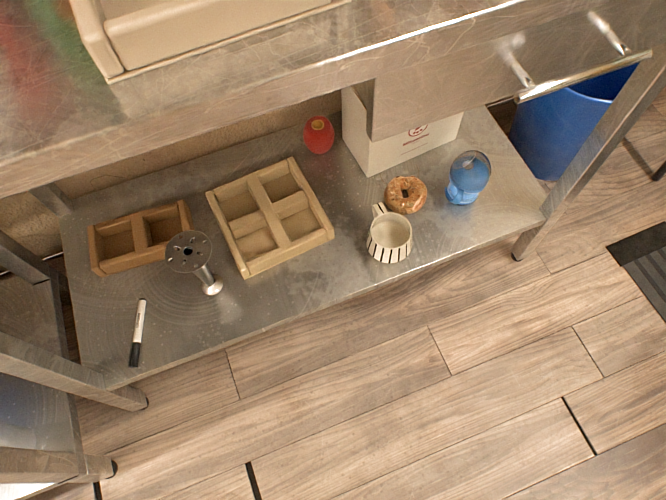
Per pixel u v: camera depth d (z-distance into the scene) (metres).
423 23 0.382
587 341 1.119
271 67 0.367
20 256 0.950
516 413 1.056
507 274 1.197
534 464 1.011
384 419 1.059
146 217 0.998
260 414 1.072
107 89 0.363
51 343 0.982
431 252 0.982
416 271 0.979
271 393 1.091
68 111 0.355
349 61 0.376
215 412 1.077
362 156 1.029
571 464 1.009
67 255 1.006
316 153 1.087
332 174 1.071
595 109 1.018
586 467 1.006
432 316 1.157
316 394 1.087
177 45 0.360
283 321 0.936
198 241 0.822
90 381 0.838
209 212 1.039
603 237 1.231
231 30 0.369
